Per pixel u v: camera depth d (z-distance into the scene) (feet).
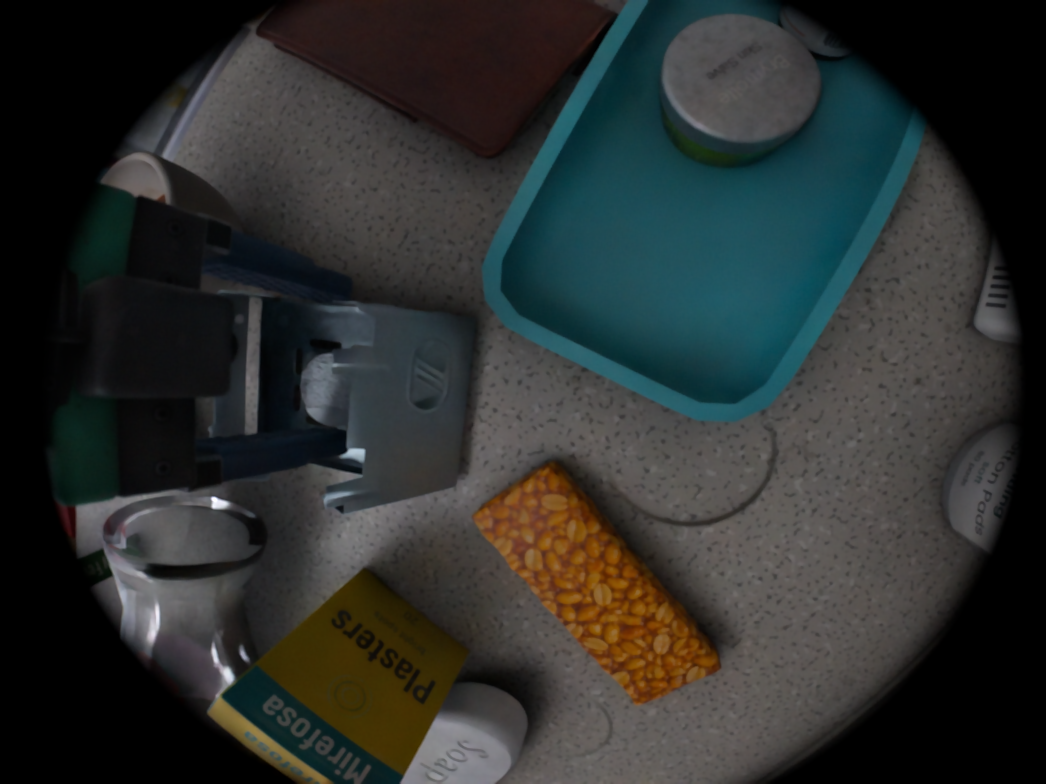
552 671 0.623
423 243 0.571
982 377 0.456
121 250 0.265
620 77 0.461
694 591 0.564
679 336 0.512
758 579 0.545
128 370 0.235
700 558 0.557
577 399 0.560
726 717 0.581
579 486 0.575
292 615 0.709
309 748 0.378
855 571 0.518
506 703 0.580
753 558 0.543
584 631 0.551
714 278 0.496
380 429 0.471
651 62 0.466
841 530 0.516
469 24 0.463
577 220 0.517
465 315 0.573
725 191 0.479
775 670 0.557
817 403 0.503
